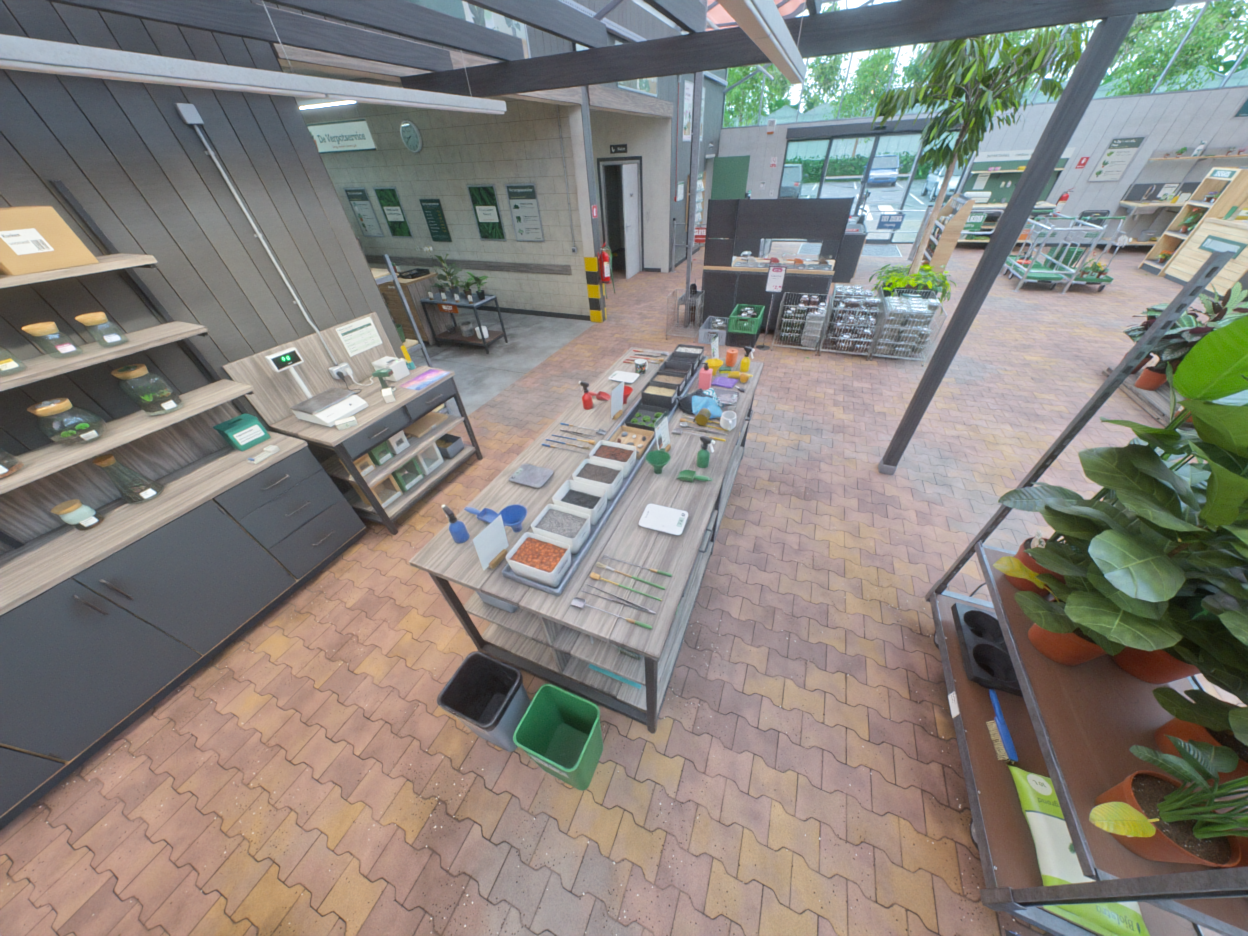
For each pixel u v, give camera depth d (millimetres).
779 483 3293
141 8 1616
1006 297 6776
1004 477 3236
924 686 2028
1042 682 1425
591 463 1952
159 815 1754
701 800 1709
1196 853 972
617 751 1861
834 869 1533
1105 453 1247
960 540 2750
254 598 2372
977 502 3028
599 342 5965
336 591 2634
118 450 2033
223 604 2237
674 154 7979
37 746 1737
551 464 2111
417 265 7421
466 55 3321
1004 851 1413
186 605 2088
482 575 1562
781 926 1427
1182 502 1211
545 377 5085
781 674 2101
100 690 1871
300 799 1773
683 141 8273
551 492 1934
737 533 2883
